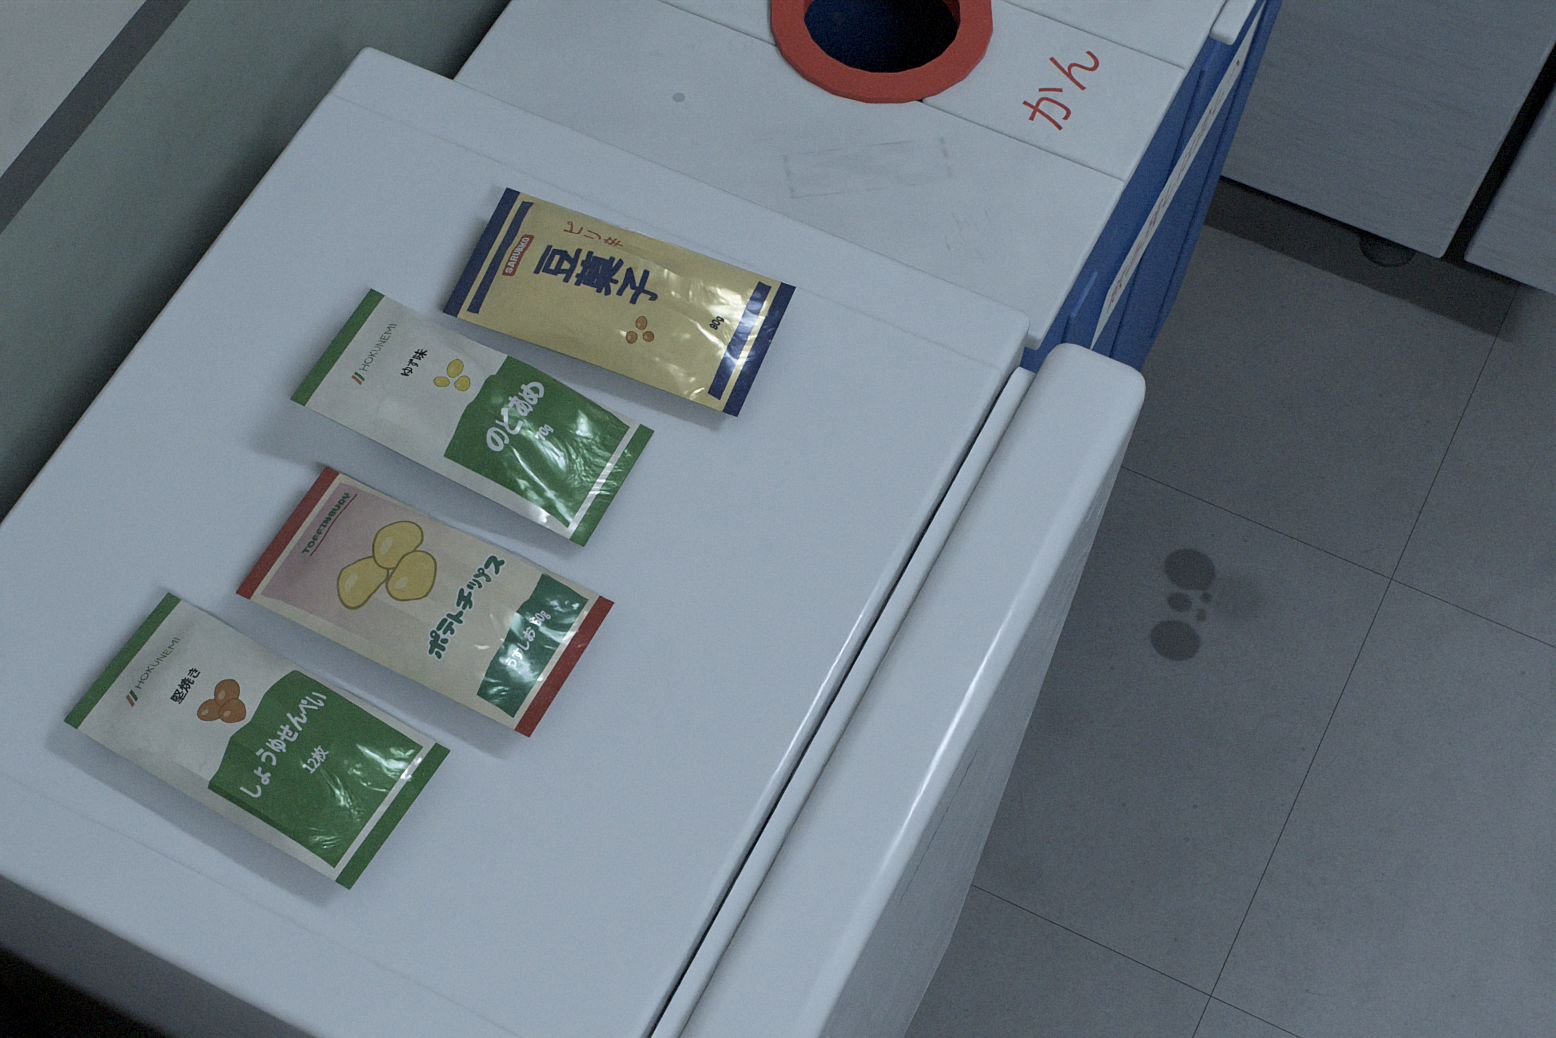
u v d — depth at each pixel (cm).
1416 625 188.5
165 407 98.4
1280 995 174.0
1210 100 149.7
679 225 102.7
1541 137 179.3
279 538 93.6
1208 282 204.3
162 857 88.9
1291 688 185.9
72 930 91.9
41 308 100.7
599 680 92.3
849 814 90.0
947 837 107.9
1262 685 186.0
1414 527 192.7
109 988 100.2
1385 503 193.8
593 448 95.8
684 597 94.0
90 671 92.6
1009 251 117.3
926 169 119.7
